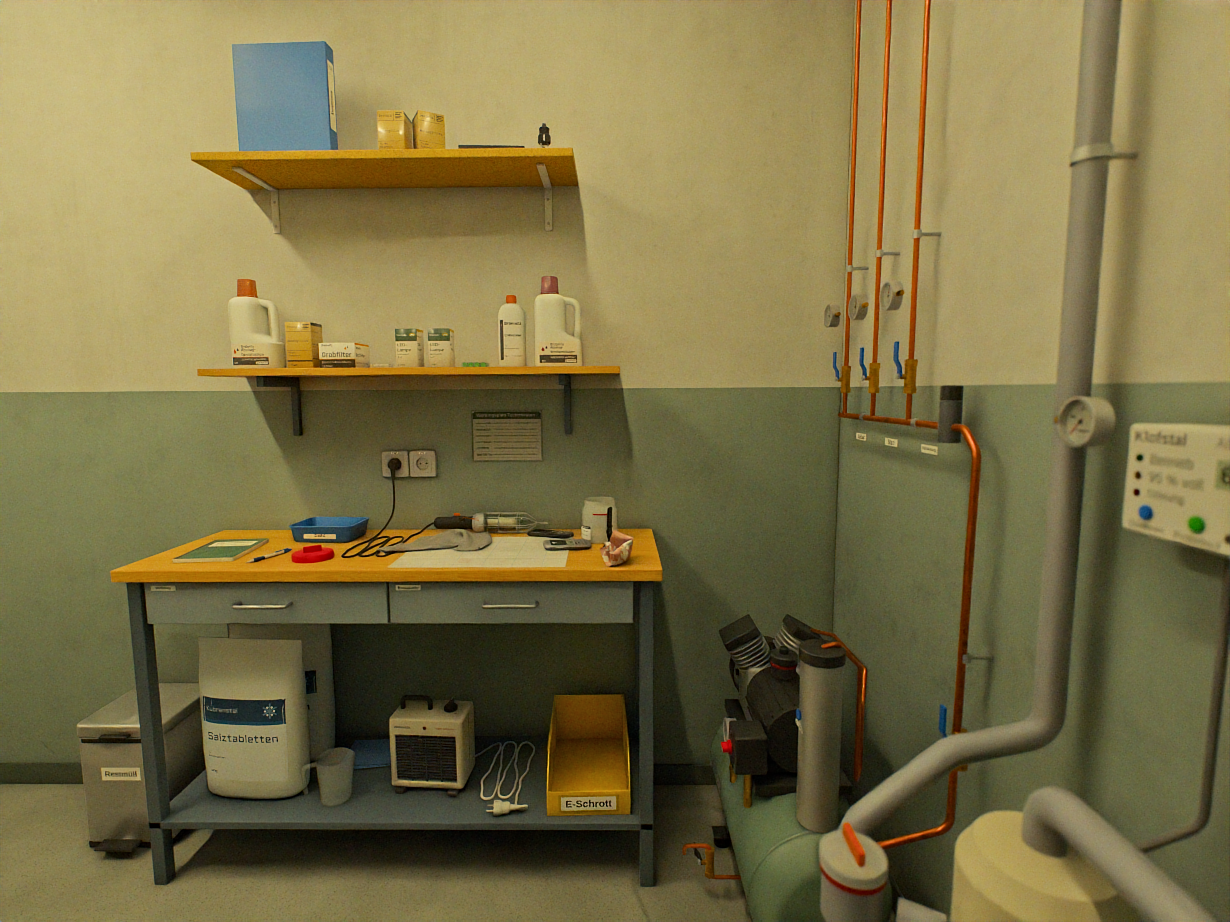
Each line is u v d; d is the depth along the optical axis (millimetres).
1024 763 1054
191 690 1928
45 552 1988
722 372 1898
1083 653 920
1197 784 740
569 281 1874
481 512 1955
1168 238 775
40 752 2063
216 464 1949
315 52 1674
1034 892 664
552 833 1821
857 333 1771
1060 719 889
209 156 1616
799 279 1865
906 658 1481
